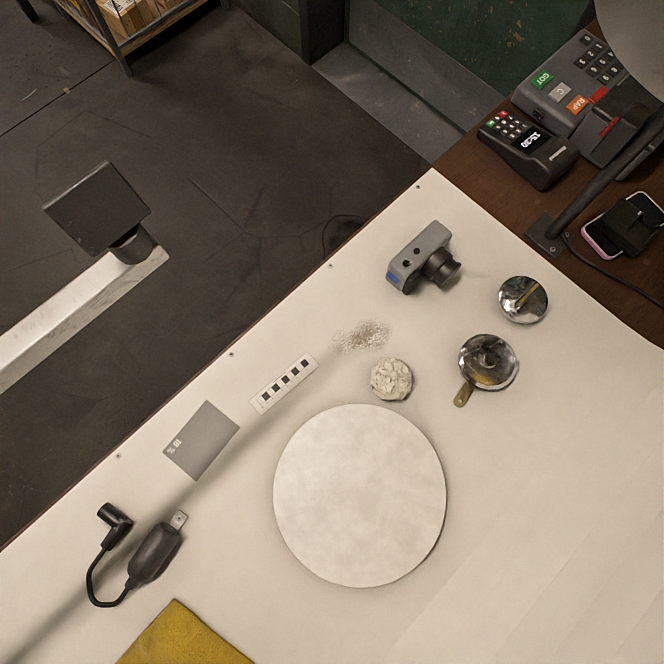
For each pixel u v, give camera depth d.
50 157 1.728
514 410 0.695
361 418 0.667
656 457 0.632
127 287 0.327
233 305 1.553
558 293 0.753
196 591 0.621
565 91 0.818
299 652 0.600
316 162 1.726
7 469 1.392
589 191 0.645
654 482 0.613
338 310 0.743
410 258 0.698
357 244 0.778
